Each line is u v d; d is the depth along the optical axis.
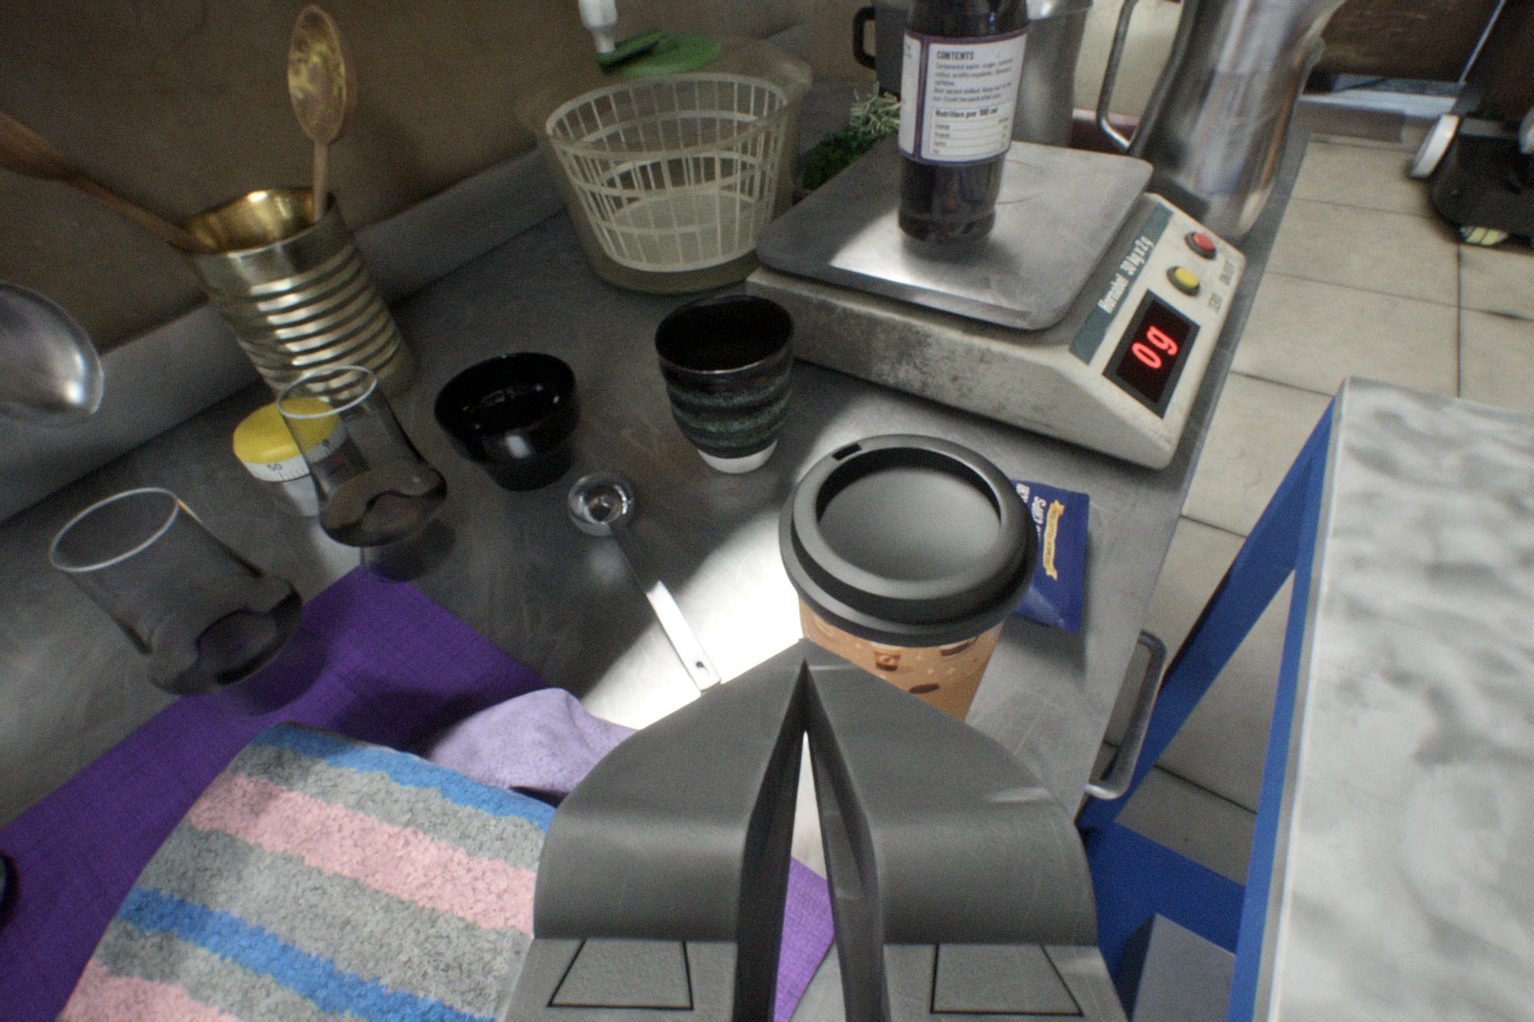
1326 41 3.034
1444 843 0.260
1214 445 1.687
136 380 0.530
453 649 0.391
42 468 0.503
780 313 0.440
